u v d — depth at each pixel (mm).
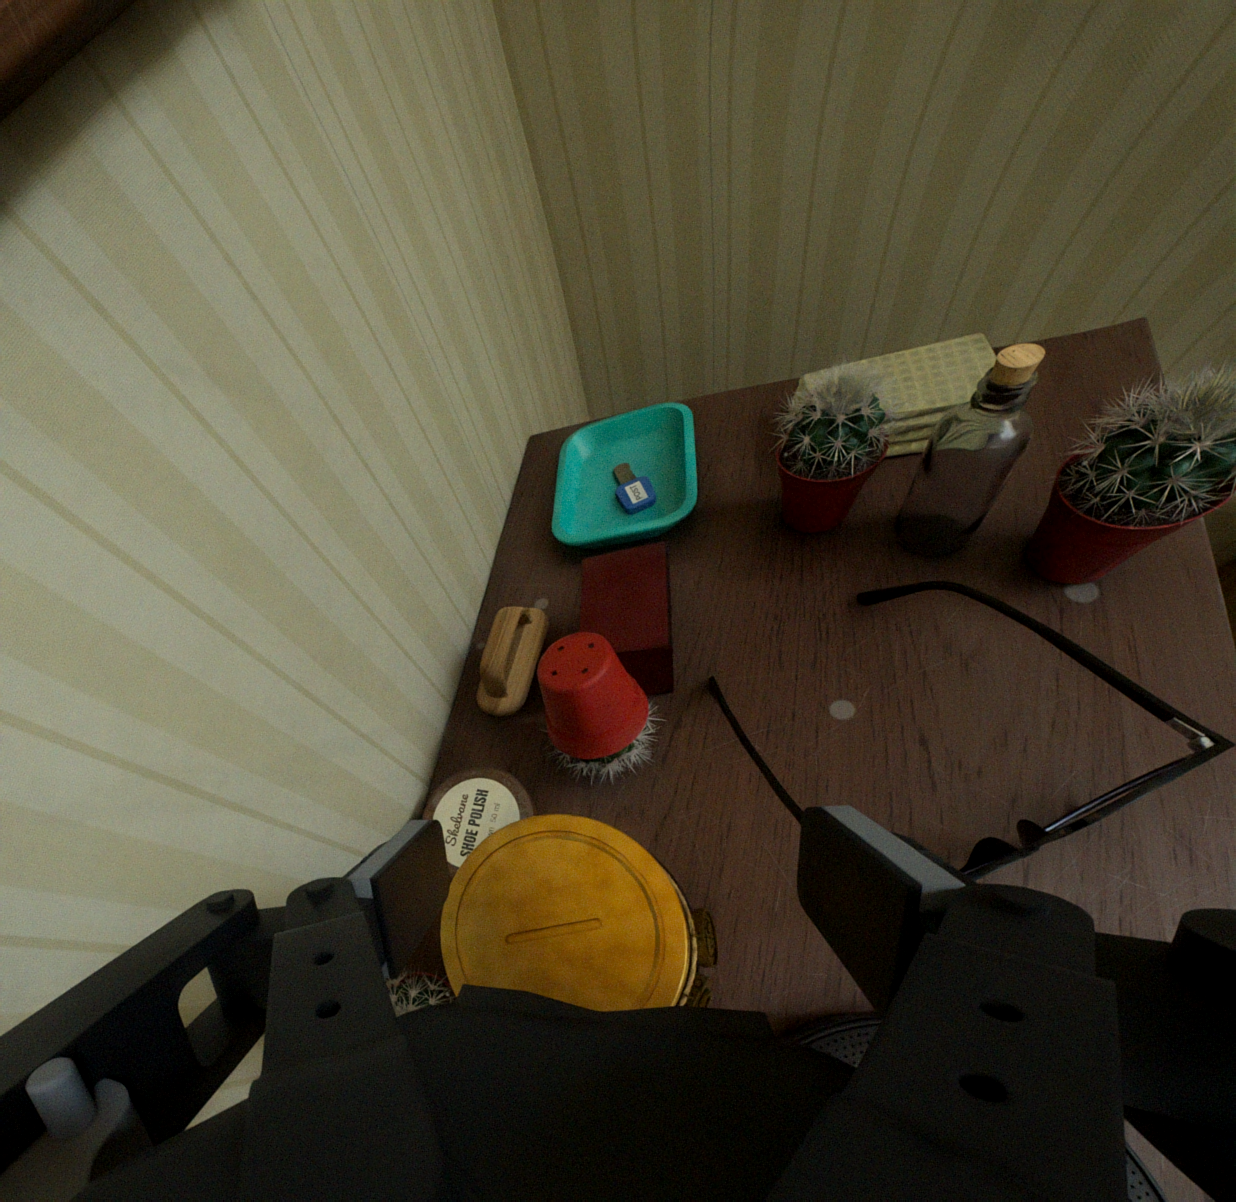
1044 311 320
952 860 188
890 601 231
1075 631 185
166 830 178
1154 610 170
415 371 265
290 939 56
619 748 233
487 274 317
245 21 140
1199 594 163
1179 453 130
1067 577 186
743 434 306
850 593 243
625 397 535
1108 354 204
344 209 199
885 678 223
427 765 341
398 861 94
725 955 223
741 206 338
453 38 240
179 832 183
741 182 323
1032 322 329
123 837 164
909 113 260
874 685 224
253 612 198
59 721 142
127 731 160
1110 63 230
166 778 175
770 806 233
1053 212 275
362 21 182
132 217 129
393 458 260
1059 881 166
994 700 196
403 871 96
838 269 353
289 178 171
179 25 124
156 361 146
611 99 300
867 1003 189
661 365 487
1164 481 136
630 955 124
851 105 265
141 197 129
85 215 118
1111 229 274
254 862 218
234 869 208
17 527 124
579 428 384
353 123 192
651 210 361
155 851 175
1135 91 235
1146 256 279
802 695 241
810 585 255
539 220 381
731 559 283
